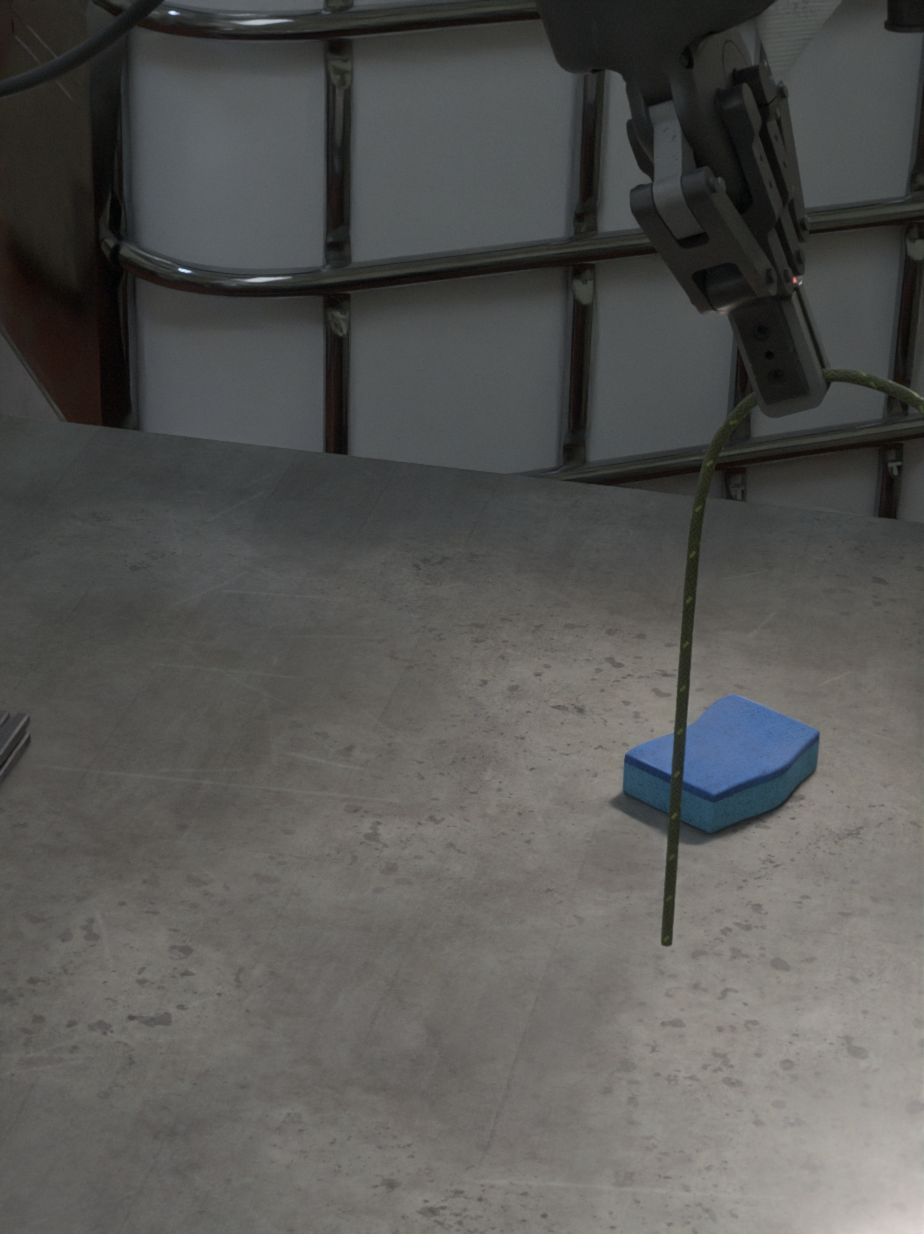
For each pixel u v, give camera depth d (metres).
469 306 2.439
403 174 2.361
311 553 1.900
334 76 2.279
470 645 1.794
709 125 0.886
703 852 1.591
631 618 1.831
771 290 0.905
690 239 0.888
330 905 1.536
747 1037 1.441
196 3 2.273
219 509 1.955
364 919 1.525
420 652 1.785
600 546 1.920
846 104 2.489
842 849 1.597
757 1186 1.339
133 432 2.062
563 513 1.963
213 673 1.755
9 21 2.570
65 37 2.394
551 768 1.666
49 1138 1.358
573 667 1.772
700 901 1.548
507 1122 1.376
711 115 0.890
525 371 2.488
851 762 1.680
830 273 2.561
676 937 1.517
